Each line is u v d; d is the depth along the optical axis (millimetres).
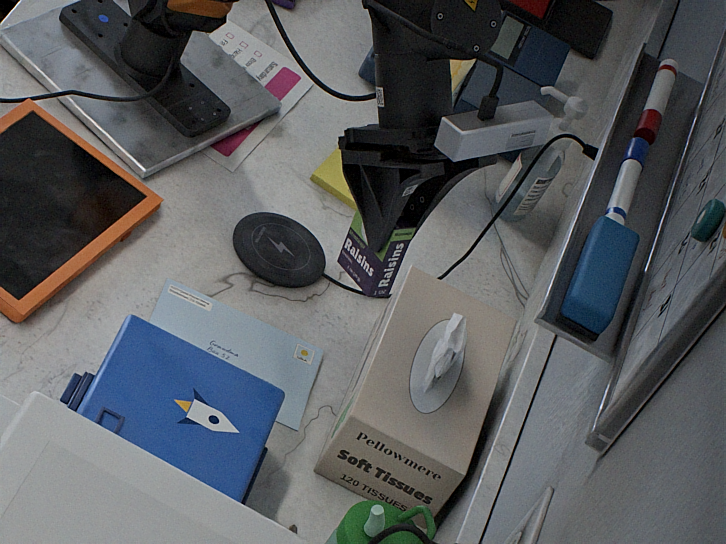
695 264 1382
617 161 1628
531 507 1559
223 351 1864
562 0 2446
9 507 1436
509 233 2126
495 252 2098
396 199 1527
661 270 1489
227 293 1918
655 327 1398
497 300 2050
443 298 1889
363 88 2199
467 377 1831
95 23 2070
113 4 2101
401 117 1506
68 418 1509
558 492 1488
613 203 1567
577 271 1487
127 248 1910
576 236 1546
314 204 2046
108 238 1884
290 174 2063
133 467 1501
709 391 1211
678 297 1377
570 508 1417
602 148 1619
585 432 1512
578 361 1707
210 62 2112
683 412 1246
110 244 1887
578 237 1546
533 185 2094
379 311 1977
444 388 1811
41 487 1458
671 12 2325
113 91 2028
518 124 1451
